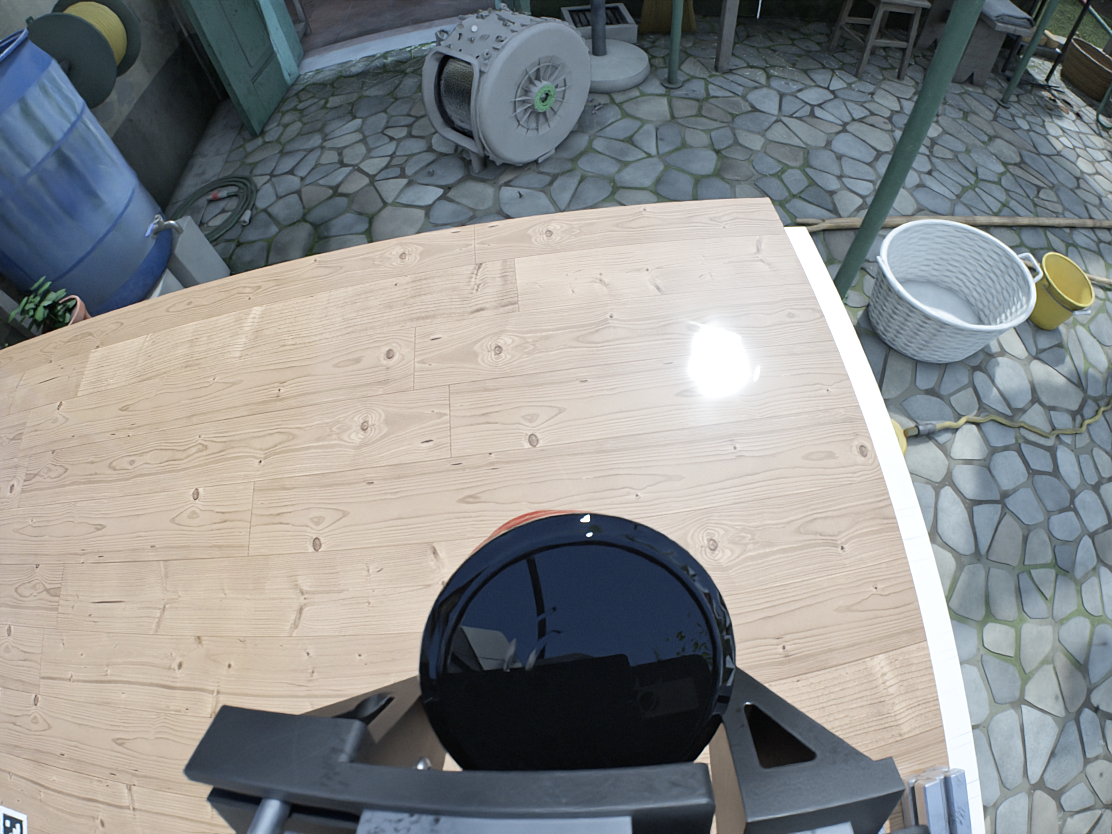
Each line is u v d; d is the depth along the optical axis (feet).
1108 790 2.671
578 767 0.327
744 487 1.490
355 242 5.803
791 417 1.570
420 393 1.702
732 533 1.437
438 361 1.748
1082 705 3.067
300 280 1.974
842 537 1.400
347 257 2.001
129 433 1.744
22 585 1.498
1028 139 6.247
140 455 1.697
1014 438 4.182
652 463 1.544
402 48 7.988
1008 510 3.916
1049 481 3.955
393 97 7.228
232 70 6.207
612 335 1.740
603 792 0.220
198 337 1.908
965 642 3.494
